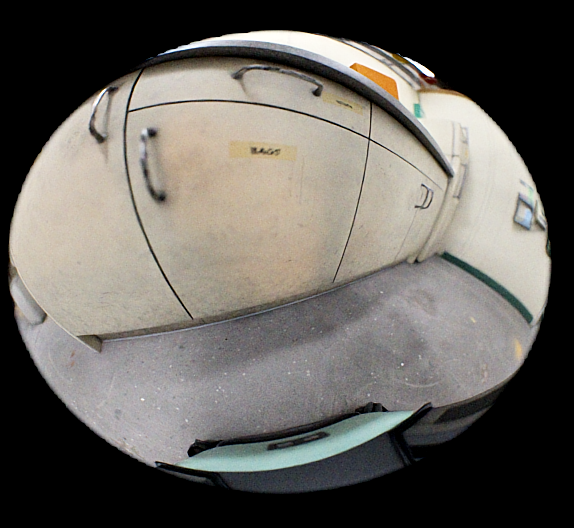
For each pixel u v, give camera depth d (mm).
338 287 750
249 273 369
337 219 378
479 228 733
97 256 180
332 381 343
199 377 333
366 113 202
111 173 125
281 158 230
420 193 487
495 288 611
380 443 61
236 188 238
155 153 144
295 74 93
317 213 341
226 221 268
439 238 958
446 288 726
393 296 691
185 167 180
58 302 145
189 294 330
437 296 663
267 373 373
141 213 189
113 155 109
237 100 133
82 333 219
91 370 201
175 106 104
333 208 350
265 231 316
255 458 63
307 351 447
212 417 224
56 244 111
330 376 359
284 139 208
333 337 496
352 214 390
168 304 319
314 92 147
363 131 236
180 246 257
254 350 446
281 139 206
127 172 142
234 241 301
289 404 282
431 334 443
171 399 244
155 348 390
